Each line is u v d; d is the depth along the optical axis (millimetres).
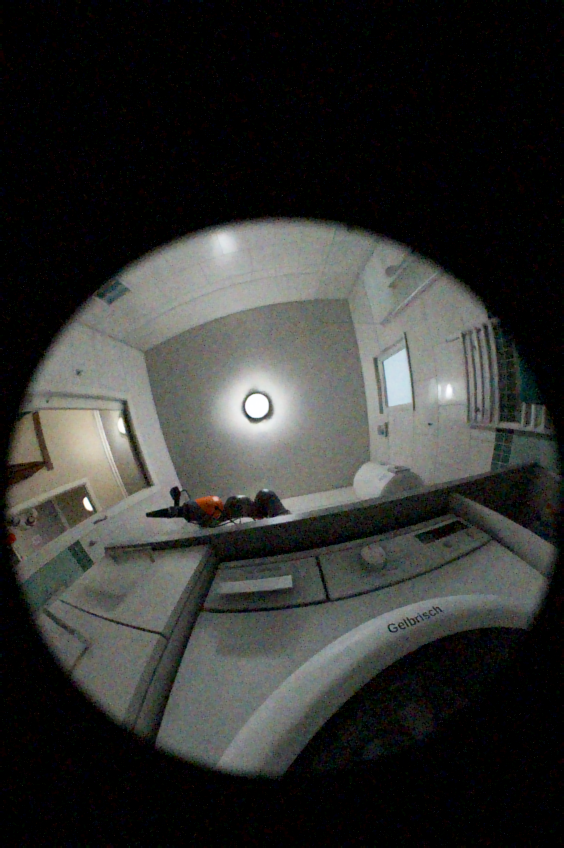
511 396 293
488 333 253
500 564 142
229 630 188
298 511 1672
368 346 1184
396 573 213
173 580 240
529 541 114
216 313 1105
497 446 438
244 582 237
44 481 862
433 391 736
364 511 317
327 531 334
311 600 214
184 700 98
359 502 332
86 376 652
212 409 1612
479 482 293
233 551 351
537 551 97
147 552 286
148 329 945
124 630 144
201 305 932
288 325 1261
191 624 205
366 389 1516
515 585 102
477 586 138
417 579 194
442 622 101
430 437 890
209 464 1865
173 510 587
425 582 184
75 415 1220
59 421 997
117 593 211
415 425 1003
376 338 1029
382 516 323
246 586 228
